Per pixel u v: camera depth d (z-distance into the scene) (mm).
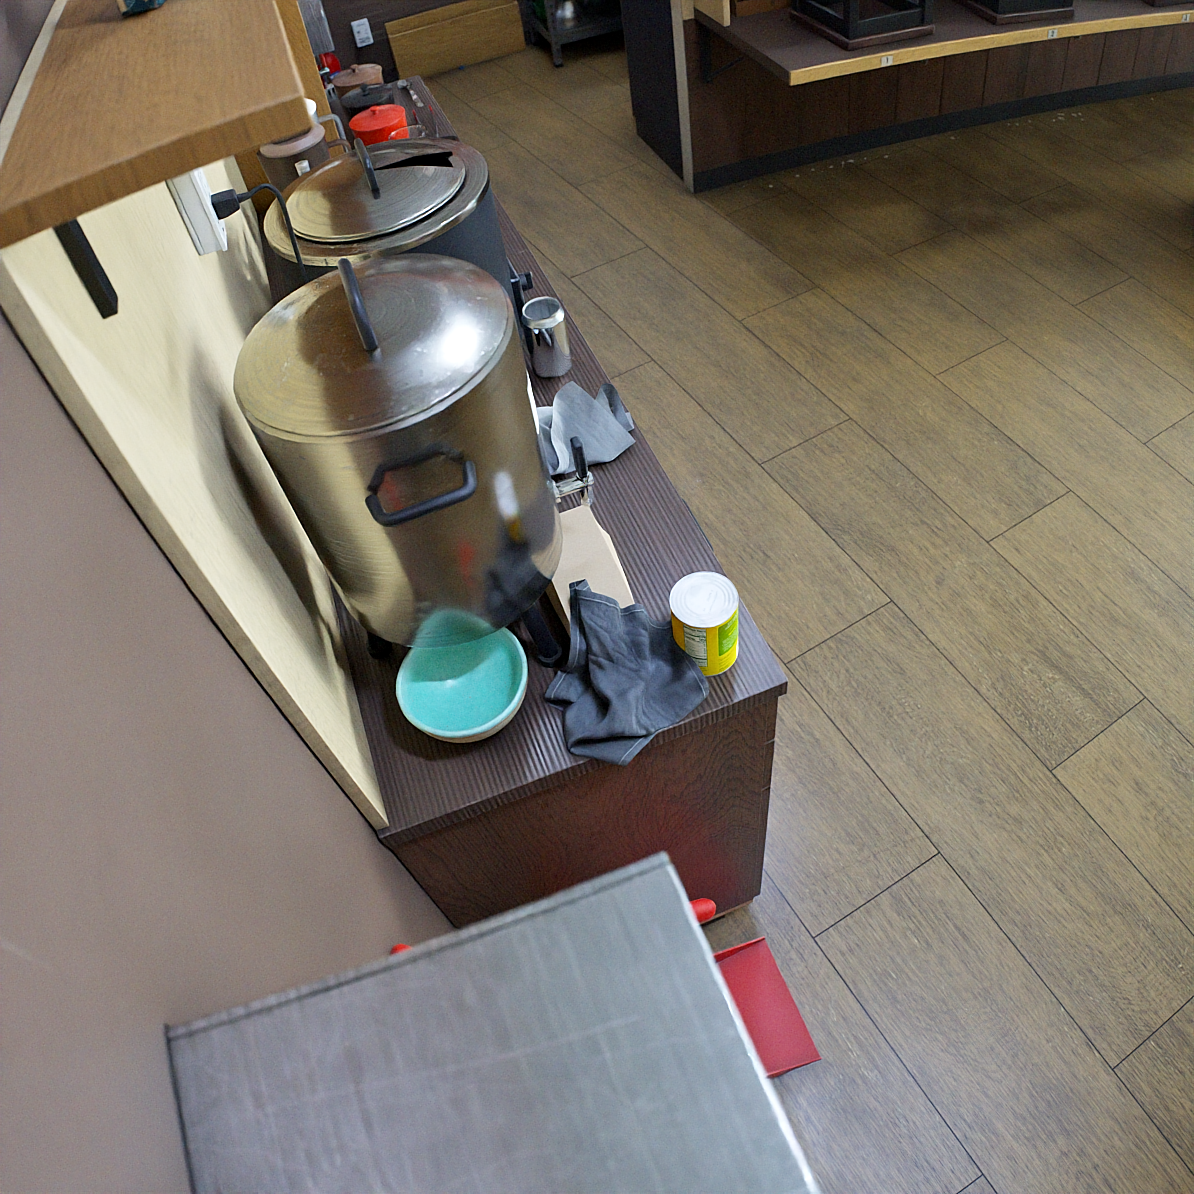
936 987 1658
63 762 383
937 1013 1628
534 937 388
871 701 2046
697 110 3121
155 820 460
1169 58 3536
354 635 1190
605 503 1273
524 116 3972
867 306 2872
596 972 376
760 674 1085
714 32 2790
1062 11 2564
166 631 585
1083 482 2344
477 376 784
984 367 2648
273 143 1601
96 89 509
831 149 3424
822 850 1856
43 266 501
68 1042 297
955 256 2992
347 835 885
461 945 389
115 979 352
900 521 2339
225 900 513
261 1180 334
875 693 2056
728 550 2349
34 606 406
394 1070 359
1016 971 1650
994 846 1808
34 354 487
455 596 940
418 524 849
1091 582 2155
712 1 2678
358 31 4129
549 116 3941
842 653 2129
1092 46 3383
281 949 572
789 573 2283
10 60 568
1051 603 2135
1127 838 1769
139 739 479
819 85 3189
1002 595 2167
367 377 773
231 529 789
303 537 1159
